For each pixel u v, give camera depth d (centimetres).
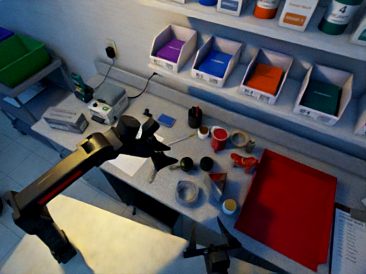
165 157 63.3
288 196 98.6
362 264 82.4
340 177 104.4
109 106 119.8
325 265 82.8
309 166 100.8
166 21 99.6
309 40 57.0
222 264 51.9
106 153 55.2
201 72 85.9
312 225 91.0
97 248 84.6
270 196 98.6
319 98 76.4
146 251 83.9
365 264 82.4
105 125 124.6
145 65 128.9
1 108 180.4
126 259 82.3
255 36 84.7
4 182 200.6
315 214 93.7
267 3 59.6
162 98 137.6
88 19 124.2
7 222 179.3
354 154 101.9
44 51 151.9
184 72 93.0
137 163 109.6
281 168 107.1
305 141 105.4
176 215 160.4
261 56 88.5
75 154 54.5
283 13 57.8
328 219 88.6
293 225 91.1
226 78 87.5
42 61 153.9
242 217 93.2
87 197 191.6
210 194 99.8
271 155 108.1
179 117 127.9
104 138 57.0
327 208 93.3
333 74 79.5
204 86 87.8
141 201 166.8
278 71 85.6
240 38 88.2
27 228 52.2
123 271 80.0
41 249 84.6
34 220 52.0
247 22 62.1
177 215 160.6
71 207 94.3
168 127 123.5
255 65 92.7
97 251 84.0
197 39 98.5
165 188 101.6
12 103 184.0
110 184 144.0
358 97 82.3
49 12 137.2
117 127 58.2
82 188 196.6
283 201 97.2
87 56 152.2
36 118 174.5
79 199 190.5
